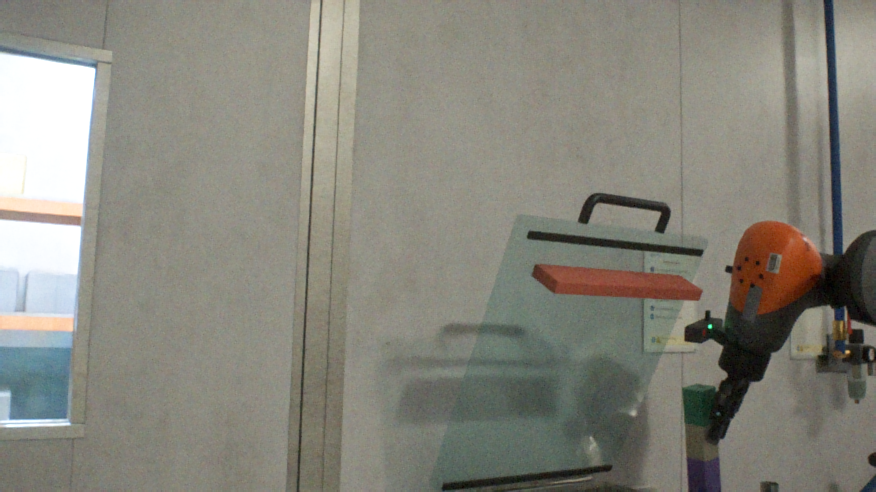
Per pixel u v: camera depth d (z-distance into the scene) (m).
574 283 1.005
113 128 1.031
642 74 1.605
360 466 1.194
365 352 1.213
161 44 1.074
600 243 1.070
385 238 1.248
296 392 1.143
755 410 1.727
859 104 2.075
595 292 1.032
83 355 0.988
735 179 1.747
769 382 1.762
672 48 1.664
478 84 1.372
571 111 1.488
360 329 1.212
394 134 1.271
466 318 1.321
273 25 1.167
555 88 1.470
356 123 1.235
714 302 1.675
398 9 1.293
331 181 1.201
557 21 1.486
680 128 1.657
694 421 1.226
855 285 0.978
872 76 2.128
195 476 1.055
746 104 1.792
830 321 1.917
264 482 1.107
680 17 1.687
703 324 1.206
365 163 1.238
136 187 1.042
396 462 1.228
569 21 1.504
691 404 1.229
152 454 1.027
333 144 1.207
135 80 1.051
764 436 1.739
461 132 1.344
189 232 1.077
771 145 1.834
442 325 1.294
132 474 1.011
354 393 1.198
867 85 2.108
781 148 1.855
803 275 1.095
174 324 1.056
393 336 1.242
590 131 1.511
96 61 1.025
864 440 1.969
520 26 1.435
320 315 1.174
